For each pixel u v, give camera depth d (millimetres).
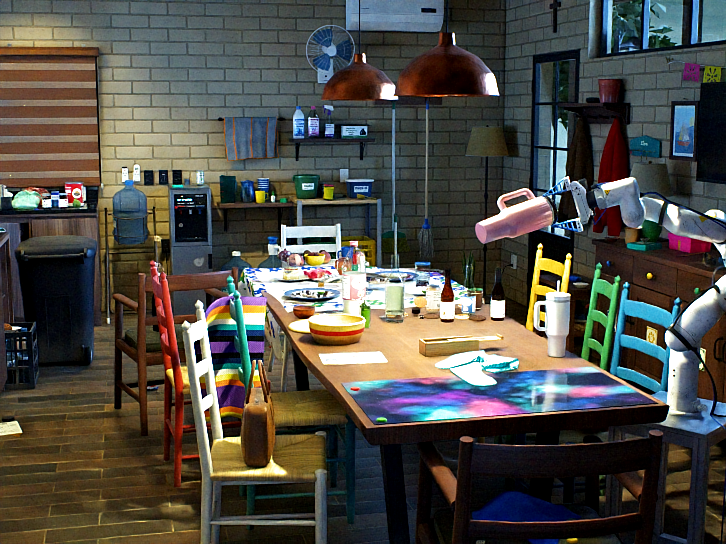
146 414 5139
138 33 8045
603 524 2561
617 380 3334
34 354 6130
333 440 4398
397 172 8723
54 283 6398
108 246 8017
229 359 4041
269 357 6791
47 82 7891
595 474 2505
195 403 3311
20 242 7272
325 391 4349
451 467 4690
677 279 5297
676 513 4142
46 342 6489
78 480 4518
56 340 6500
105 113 8080
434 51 3453
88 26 7950
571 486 3637
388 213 8760
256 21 8246
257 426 3388
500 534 2547
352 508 4029
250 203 8207
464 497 2521
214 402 3681
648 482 2563
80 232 7577
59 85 7916
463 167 8859
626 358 5878
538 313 3633
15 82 7836
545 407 3024
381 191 8716
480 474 2503
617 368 4059
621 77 6757
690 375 3251
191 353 3286
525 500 2910
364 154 8631
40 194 7774
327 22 8383
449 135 8784
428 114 8615
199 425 3322
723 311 3182
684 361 3248
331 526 4022
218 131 8314
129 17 8009
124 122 8125
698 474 3112
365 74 4689
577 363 3561
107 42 8000
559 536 2545
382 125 8628
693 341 3160
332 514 4141
